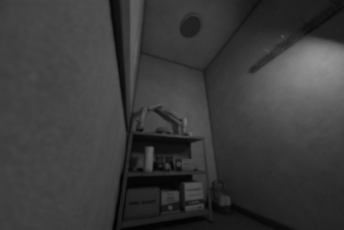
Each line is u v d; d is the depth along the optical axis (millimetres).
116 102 393
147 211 1010
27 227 88
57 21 92
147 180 1421
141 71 1956
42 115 89
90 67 161
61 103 110
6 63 61
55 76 98
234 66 1697
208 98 2227
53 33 90
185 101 2053
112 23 237
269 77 1217
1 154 64
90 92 172
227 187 1557
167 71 2155
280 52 1136
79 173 169
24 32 68
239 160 1434
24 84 72
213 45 1961
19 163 75
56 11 90
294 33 1042
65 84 112
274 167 1079
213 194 1452
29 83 75
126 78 428
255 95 1339
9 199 72
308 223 841
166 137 1316
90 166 213
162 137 1317
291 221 927
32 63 76
